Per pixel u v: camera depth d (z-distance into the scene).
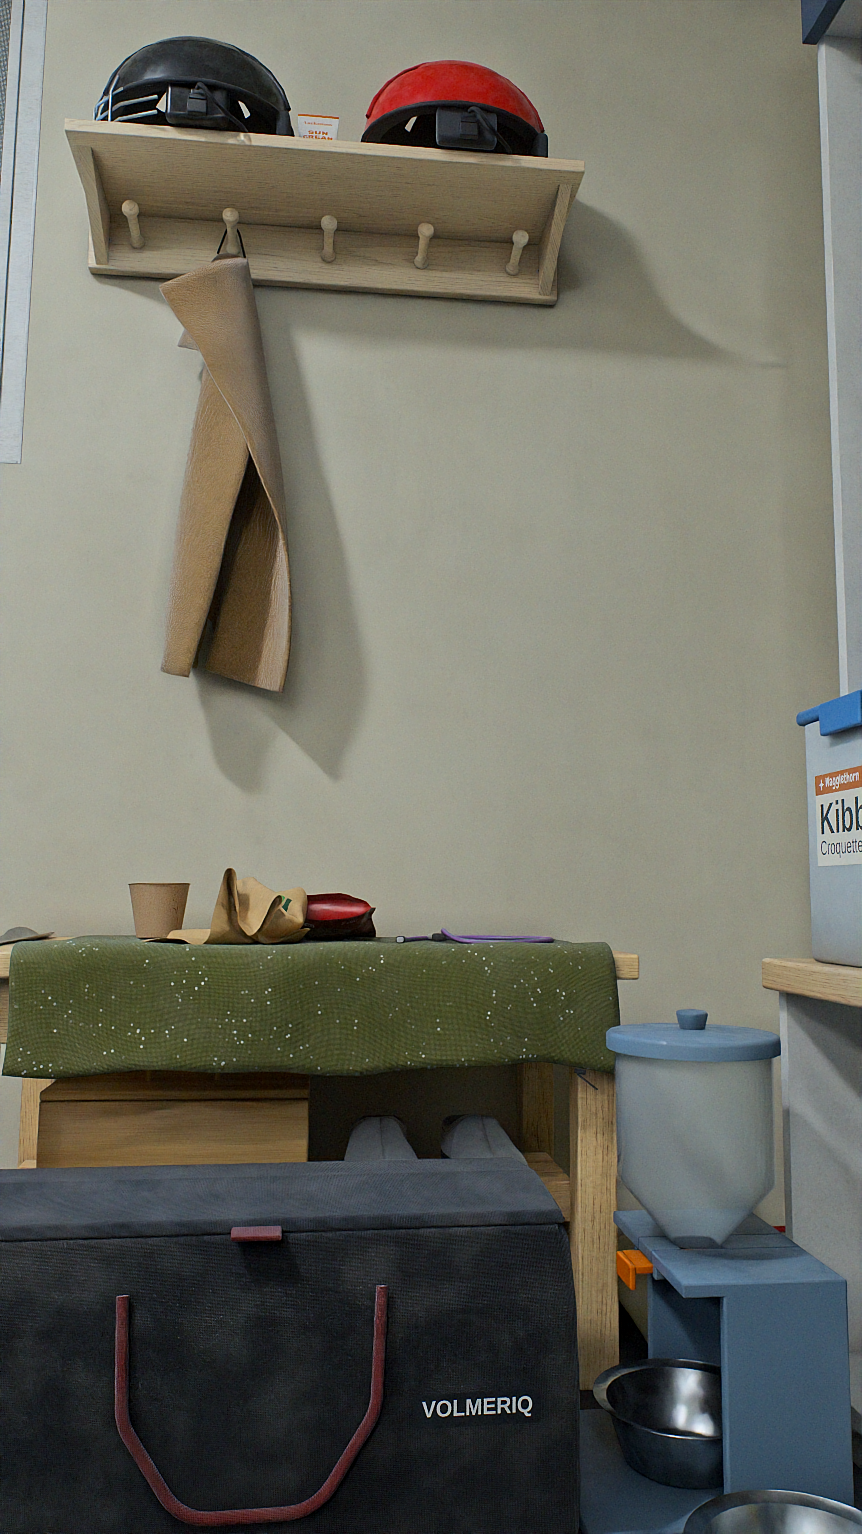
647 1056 1.005
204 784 1.608
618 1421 0.997
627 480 1.735
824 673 1.732
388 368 1.715
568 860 1.652
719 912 1.668
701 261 1.795
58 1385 0.825
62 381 1.656
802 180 1.832
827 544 1.759
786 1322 0.934
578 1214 1.200
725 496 1.750
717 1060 0.984
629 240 1.785
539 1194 0.966
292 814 1.616
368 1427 0.840
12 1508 0.809
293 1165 1.063
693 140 1.819
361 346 1.714
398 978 1.176
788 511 1.758
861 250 1.271
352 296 1.722
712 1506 0.848
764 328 1.792
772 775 1.703
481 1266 0.898
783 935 1.674
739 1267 0.972
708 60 1.840
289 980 1.163
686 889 1.667
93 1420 0.823
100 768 1.594
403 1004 1.173
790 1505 0.856
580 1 1.828
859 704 1.000
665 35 1.837
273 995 1.157
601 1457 1.021
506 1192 0.969
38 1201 0.922
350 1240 0.894
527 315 1.750
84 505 1.637
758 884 1.680
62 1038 1.121
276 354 1.698
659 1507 0.938
